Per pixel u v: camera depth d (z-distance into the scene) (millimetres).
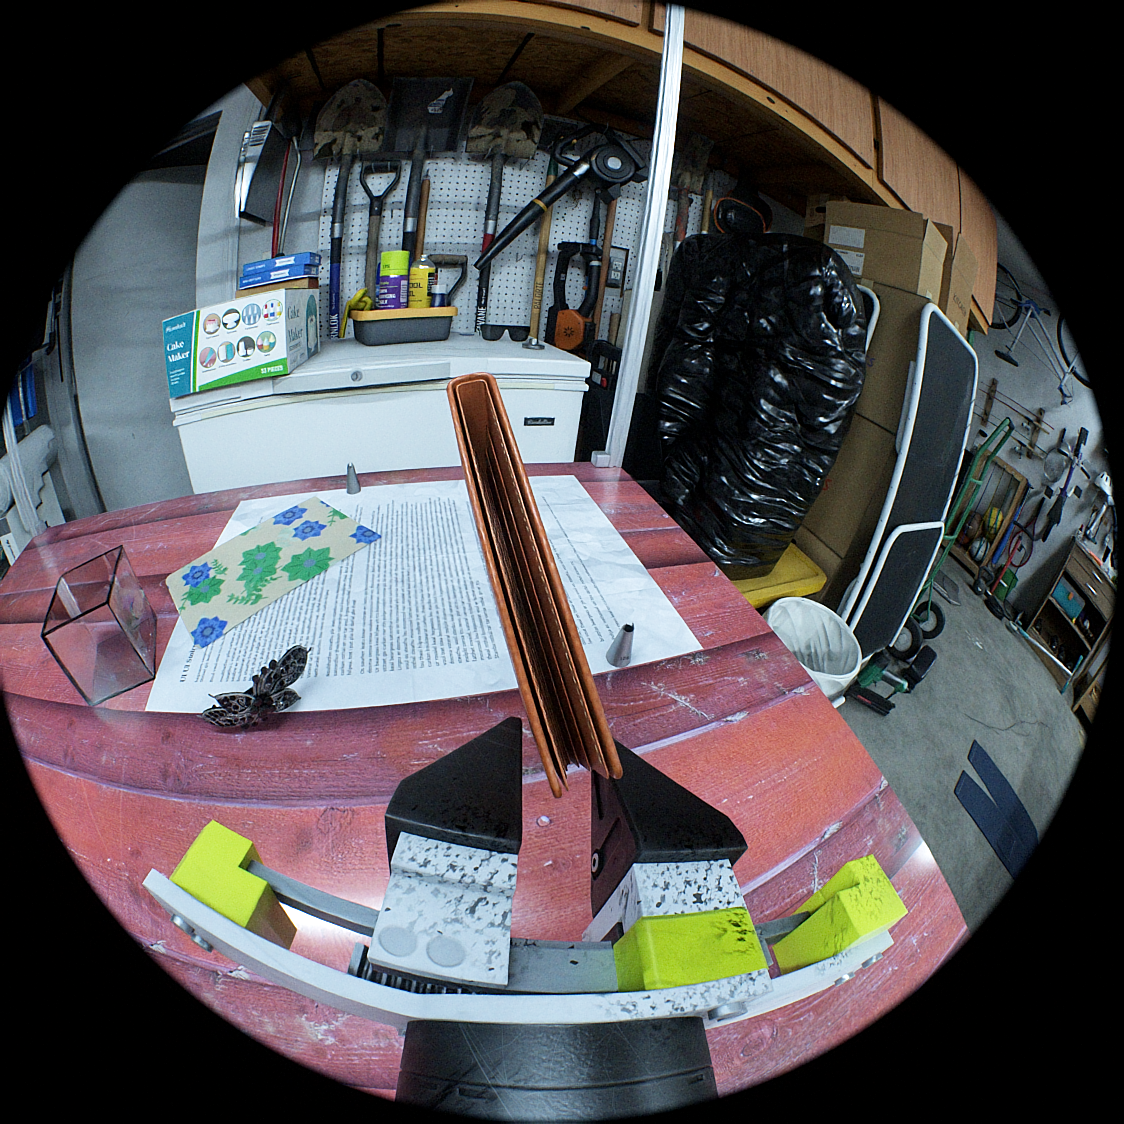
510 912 54
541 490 475
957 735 979
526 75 602
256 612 265
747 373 820
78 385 707
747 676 275
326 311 1048
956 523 2346
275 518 370
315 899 53
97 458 937
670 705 251
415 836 62
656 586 352
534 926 135
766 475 851
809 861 157
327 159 716
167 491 1413
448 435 779
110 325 753
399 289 797
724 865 65
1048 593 1310
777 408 772
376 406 695
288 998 72
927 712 1098
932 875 121
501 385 748
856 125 444
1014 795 638
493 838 63
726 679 272
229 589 279
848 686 1227
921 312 646
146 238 685
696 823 75
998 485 1772
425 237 1010
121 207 427
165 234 775
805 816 182
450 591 318
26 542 456
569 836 177
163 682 192
